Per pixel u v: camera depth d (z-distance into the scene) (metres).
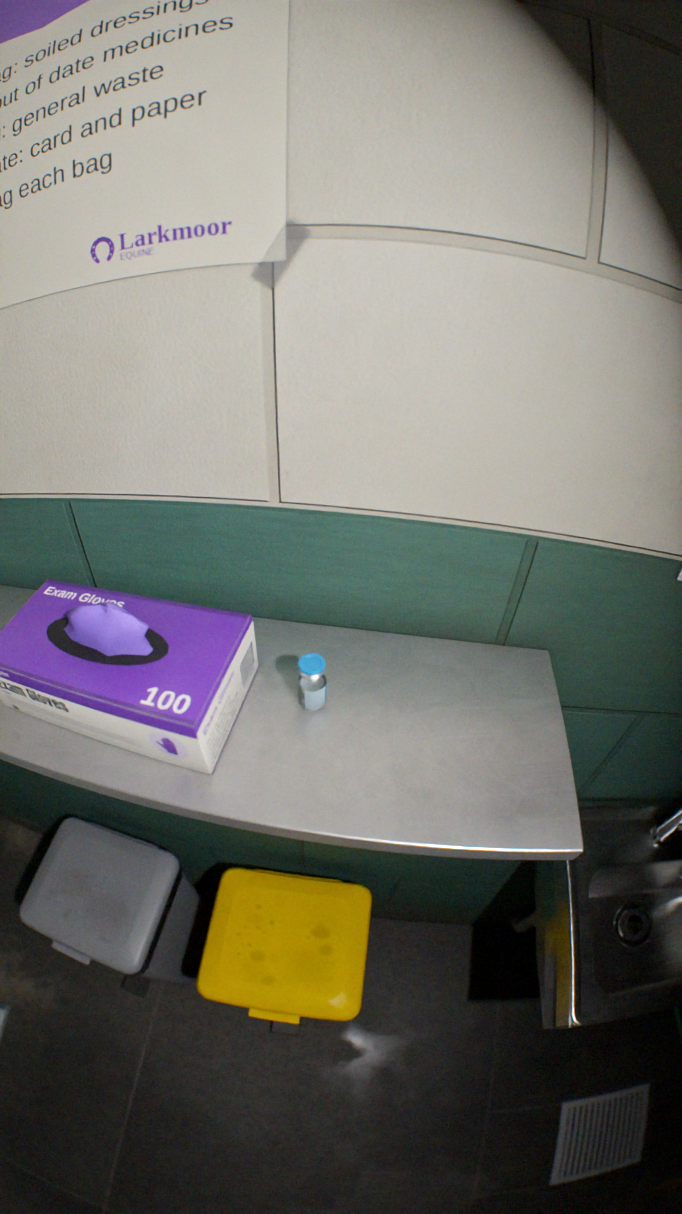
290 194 0.236
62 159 0.210
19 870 1.280
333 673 0.435
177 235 0.259
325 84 0.174
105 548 0.466
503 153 0.192
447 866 0.887
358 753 0.371
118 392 0.351
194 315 0.303
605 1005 0.427
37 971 1.020
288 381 0.330
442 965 1.135
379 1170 0.622
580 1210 0.352
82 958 0.736
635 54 0.098
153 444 0.380
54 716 0.366
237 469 0.386
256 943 0.794
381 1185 0.577
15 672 0.339
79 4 0.095
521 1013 0.983
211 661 0.357
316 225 0.250
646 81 0.113
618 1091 0.695
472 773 0.354
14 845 1.349
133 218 0.250
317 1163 0.646
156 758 0.359
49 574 0.506
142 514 0.431
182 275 0.282
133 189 0.234
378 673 0.436
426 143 0.198
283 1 0.120
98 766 0.351
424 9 0.117
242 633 0.381
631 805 0.629
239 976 0.738
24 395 0.358
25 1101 0.651
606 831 0.645
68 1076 0.768
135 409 0.360
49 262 0.272
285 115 0.193
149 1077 0.825
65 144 0.201
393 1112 0.778
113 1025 0.937
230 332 0.309
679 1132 0.473
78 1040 0.873
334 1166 0.638
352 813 0.331
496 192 0.213
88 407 0.362
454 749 0.372
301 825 0.323
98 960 0.734
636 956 0.558
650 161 0.162
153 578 0.483
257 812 0.330
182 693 0.332
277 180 0.228
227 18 0.131
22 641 0.367
